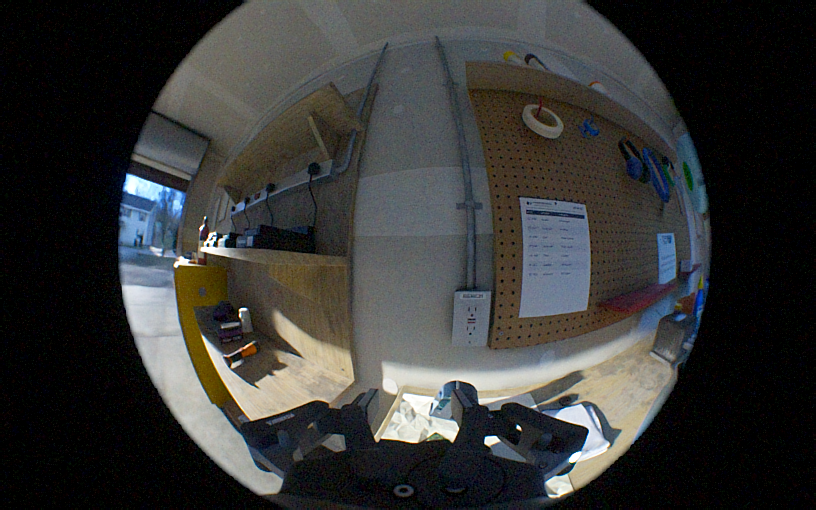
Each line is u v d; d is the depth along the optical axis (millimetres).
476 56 414
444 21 359
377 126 453
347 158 413
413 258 375
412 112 430
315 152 484
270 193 470
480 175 360
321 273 409
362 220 417
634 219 200
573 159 278
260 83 518
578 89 201
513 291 294
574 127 277
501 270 306
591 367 204
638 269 182
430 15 320
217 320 355
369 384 362
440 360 331
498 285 304
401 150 418
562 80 207
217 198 1027
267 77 502
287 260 222
